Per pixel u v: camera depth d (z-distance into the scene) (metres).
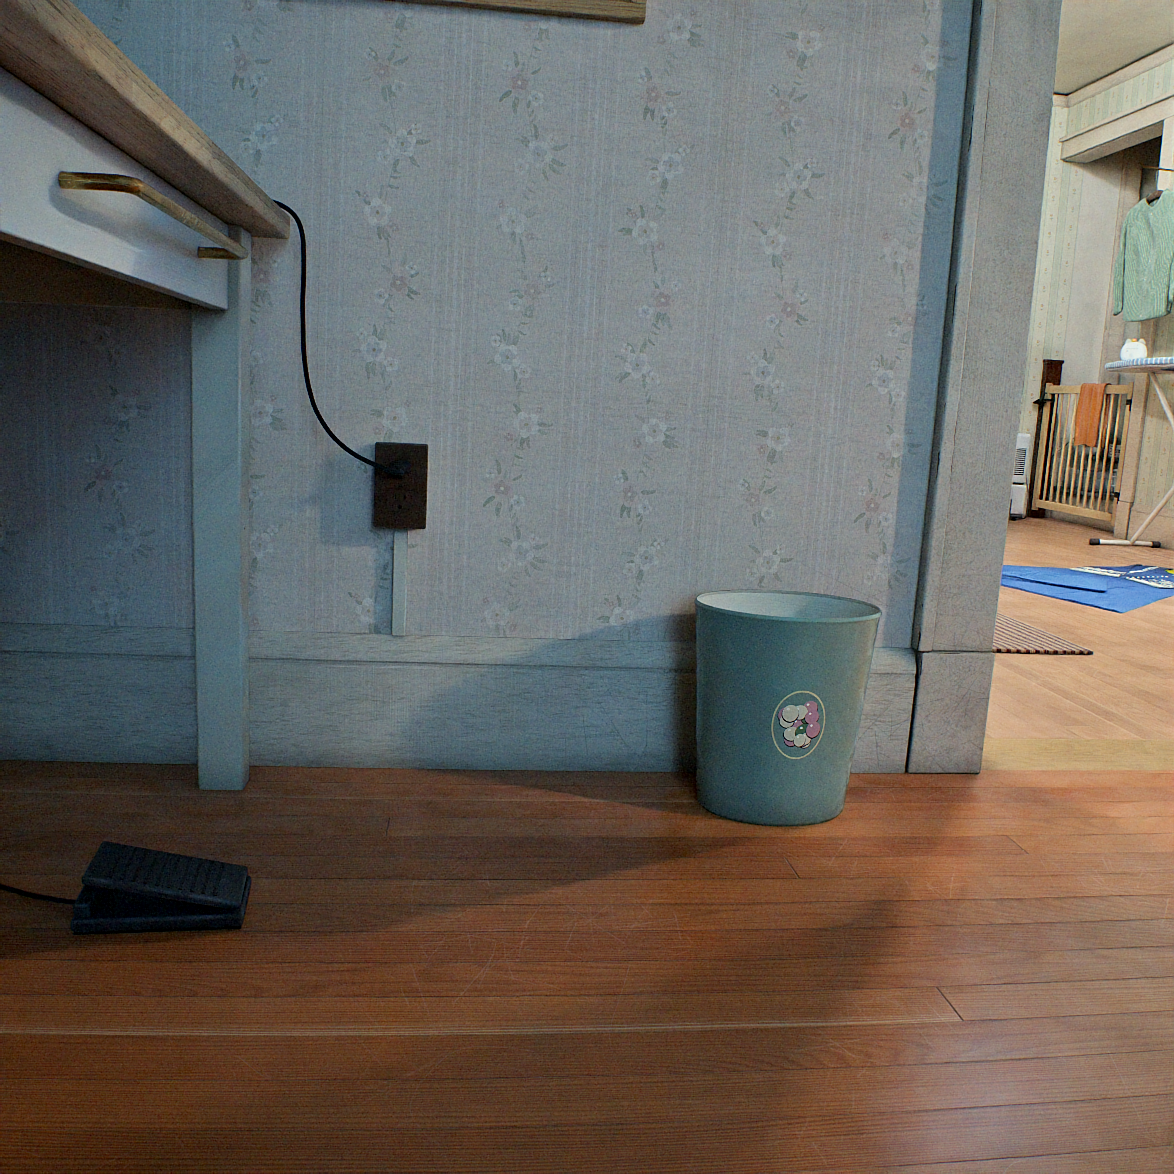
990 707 1.930
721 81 1.354
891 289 1.430
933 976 0.975
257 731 1.420
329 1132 0.722
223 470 1.255
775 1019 0.893
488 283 1.368
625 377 1.411
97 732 1.395
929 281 1.434
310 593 1.414
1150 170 5.919
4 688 1.369
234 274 1.213
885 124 1.389
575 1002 0.904
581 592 1.457
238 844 1.178
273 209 1.191
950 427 1.448
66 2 0.564
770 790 1.308
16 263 1.200
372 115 1.313
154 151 0.830
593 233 1.371
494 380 1.391
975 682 1.526
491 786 1.405
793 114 1.373
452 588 1.435
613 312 1.393
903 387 1.457
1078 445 5.642
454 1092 0.774
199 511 1.262
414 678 1.432
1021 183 1.406
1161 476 4.923
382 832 1.236
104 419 1.342
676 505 1.451
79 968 0.904
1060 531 5.397
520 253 1.365
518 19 1.312
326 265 1.340
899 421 1.466
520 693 1.453
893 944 1.033
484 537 1.428
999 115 1.386
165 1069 0.777
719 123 1.364
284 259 1.333
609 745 1.482
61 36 0.561
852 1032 0.879
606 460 1.428
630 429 1.424
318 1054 0.809
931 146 1.401
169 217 0.967
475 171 1.340
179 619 1.400
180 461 1.363
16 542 1.357
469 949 0.983
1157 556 4.526
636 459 1.433
